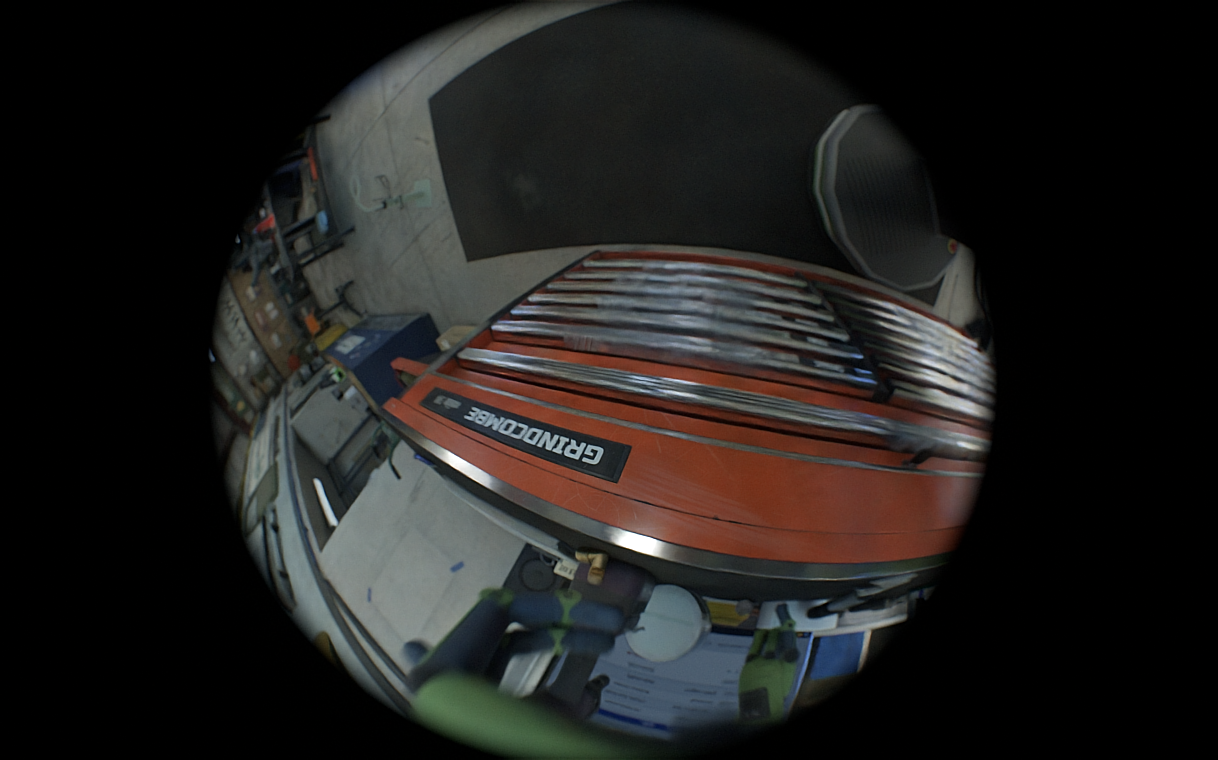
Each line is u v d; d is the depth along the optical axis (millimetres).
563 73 485
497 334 484
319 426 2618
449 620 694
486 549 1013
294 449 1643
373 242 1568
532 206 995
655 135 623
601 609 87
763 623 241
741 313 408
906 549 75
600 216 939
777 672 94
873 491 130
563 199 931
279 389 3317
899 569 67
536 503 188
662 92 482
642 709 258
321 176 875
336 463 2925
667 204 809
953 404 147
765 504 158
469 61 419
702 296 495
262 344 2740
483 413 275
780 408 239
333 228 1347
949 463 112
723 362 333
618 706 272
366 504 1167
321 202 1129
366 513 1112
